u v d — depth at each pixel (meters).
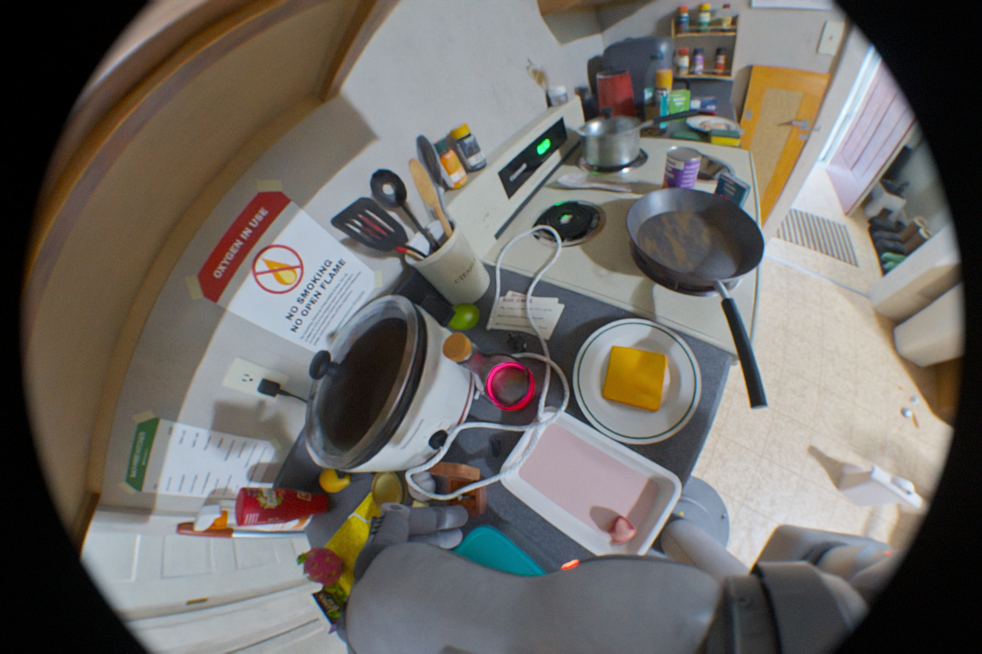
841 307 0.566
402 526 0.079
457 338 0.215
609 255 0.409
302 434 0.397
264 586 0.485
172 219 0.128
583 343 0.353
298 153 0.237
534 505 0.249
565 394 0.313
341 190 0.316
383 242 0.287
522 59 0.419
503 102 0.458
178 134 0.064
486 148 0.496
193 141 0.085
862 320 0.469
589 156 0.546
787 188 0.552
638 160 0.535
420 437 0.273
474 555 0.212
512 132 0.528
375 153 0.326
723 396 0.797
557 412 0.292
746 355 0.176
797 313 0.719
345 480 0.377
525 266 0.485
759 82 0.342
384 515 0.086
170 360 0.179
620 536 0.190
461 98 0.380
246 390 0.290
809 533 0.117
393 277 0.470
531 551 0.233
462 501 0.287
